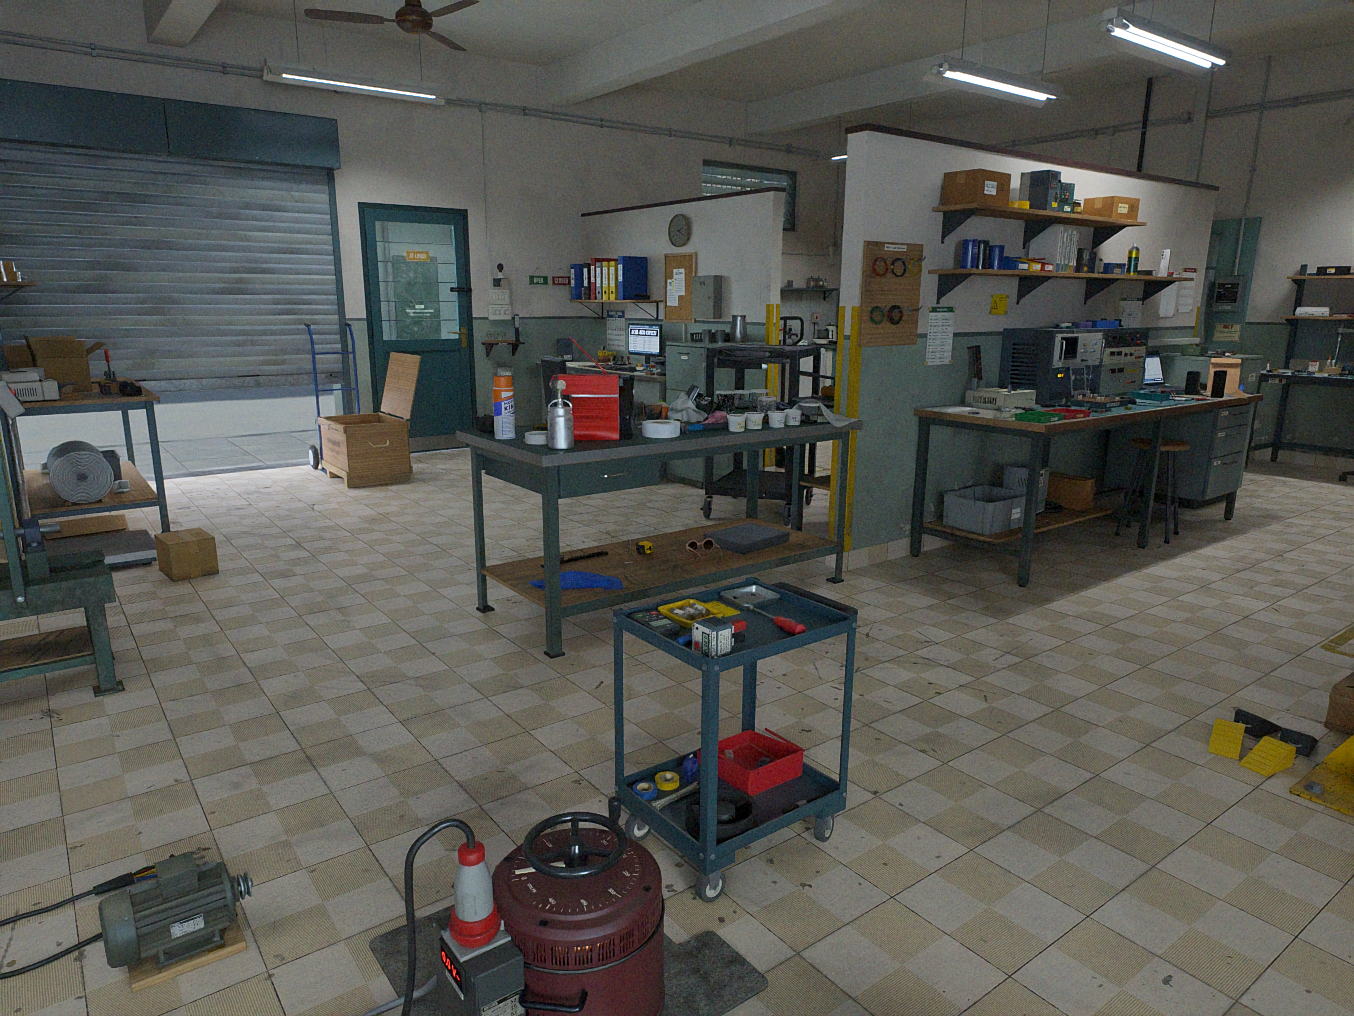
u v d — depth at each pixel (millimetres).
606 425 3482
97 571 3046
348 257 7136
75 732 2793
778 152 9582
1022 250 4892
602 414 3471
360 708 2967
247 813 2360
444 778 2538
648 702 3024
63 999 1733
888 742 2759
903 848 2226
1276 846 2243
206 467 7146
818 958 1852
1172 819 2357
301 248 6821
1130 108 8280
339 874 2113
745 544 4087
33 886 2063
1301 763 2648
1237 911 2002
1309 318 7135
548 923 1471
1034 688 3151
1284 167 7370
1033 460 4119
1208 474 5227
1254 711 2983
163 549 4307
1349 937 1922
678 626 2052
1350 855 2208
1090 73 7939
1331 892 2069
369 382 7429
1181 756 2685
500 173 7761
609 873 1586
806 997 1748
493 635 3617
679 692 3102
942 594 4154
